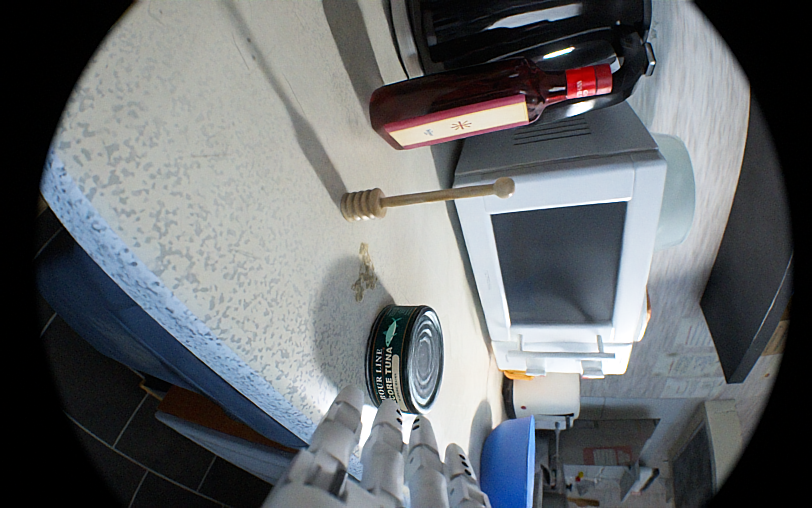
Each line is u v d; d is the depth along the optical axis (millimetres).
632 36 270
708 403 1070
